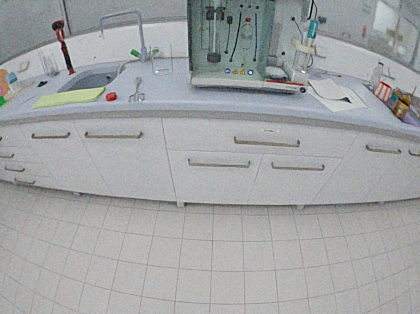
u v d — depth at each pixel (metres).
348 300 0.844
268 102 0.660
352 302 0.828
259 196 1.127
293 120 0.732
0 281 0.767
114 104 0.669
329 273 0.992
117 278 0.992
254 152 0.866
